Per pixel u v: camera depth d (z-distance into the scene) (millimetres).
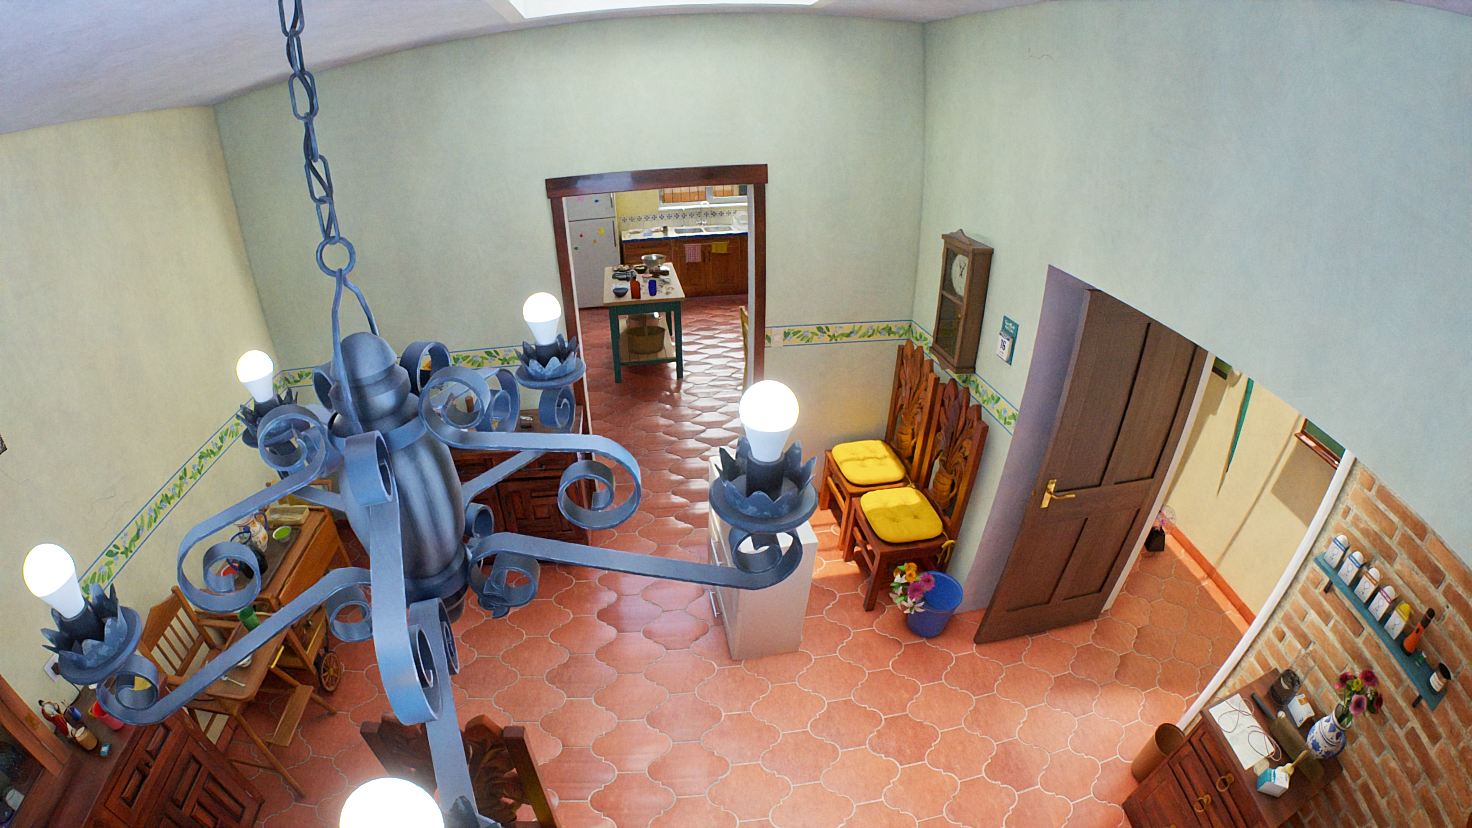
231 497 2878
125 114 2007
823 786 2110
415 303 3257
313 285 3210
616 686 2746
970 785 1926
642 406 5295
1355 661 769
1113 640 2325
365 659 2994
